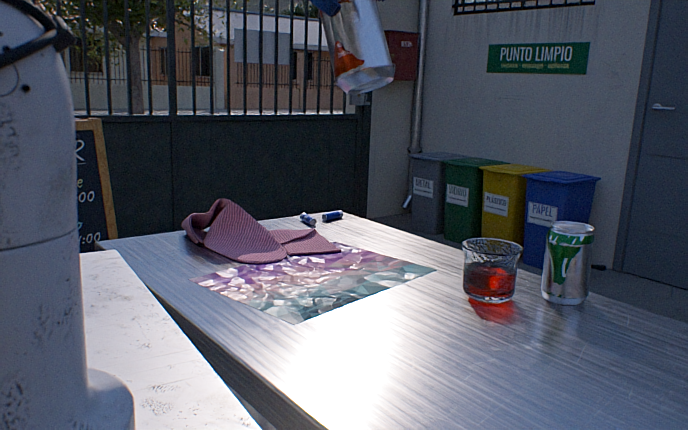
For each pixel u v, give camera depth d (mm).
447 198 4255
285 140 4185
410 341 646
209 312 702
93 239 2582
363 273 864
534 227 3706
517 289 824
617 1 3558
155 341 558
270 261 895
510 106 4242
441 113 4771
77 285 285
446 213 4286
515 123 4225
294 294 770
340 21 597
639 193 3580
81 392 293
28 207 249
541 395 544
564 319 724
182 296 749
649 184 3527
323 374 566
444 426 489
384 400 525
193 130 3754
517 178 3772
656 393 556
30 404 264
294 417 514
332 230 1103
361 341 641
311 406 510
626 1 3516
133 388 474
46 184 255
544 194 3614
